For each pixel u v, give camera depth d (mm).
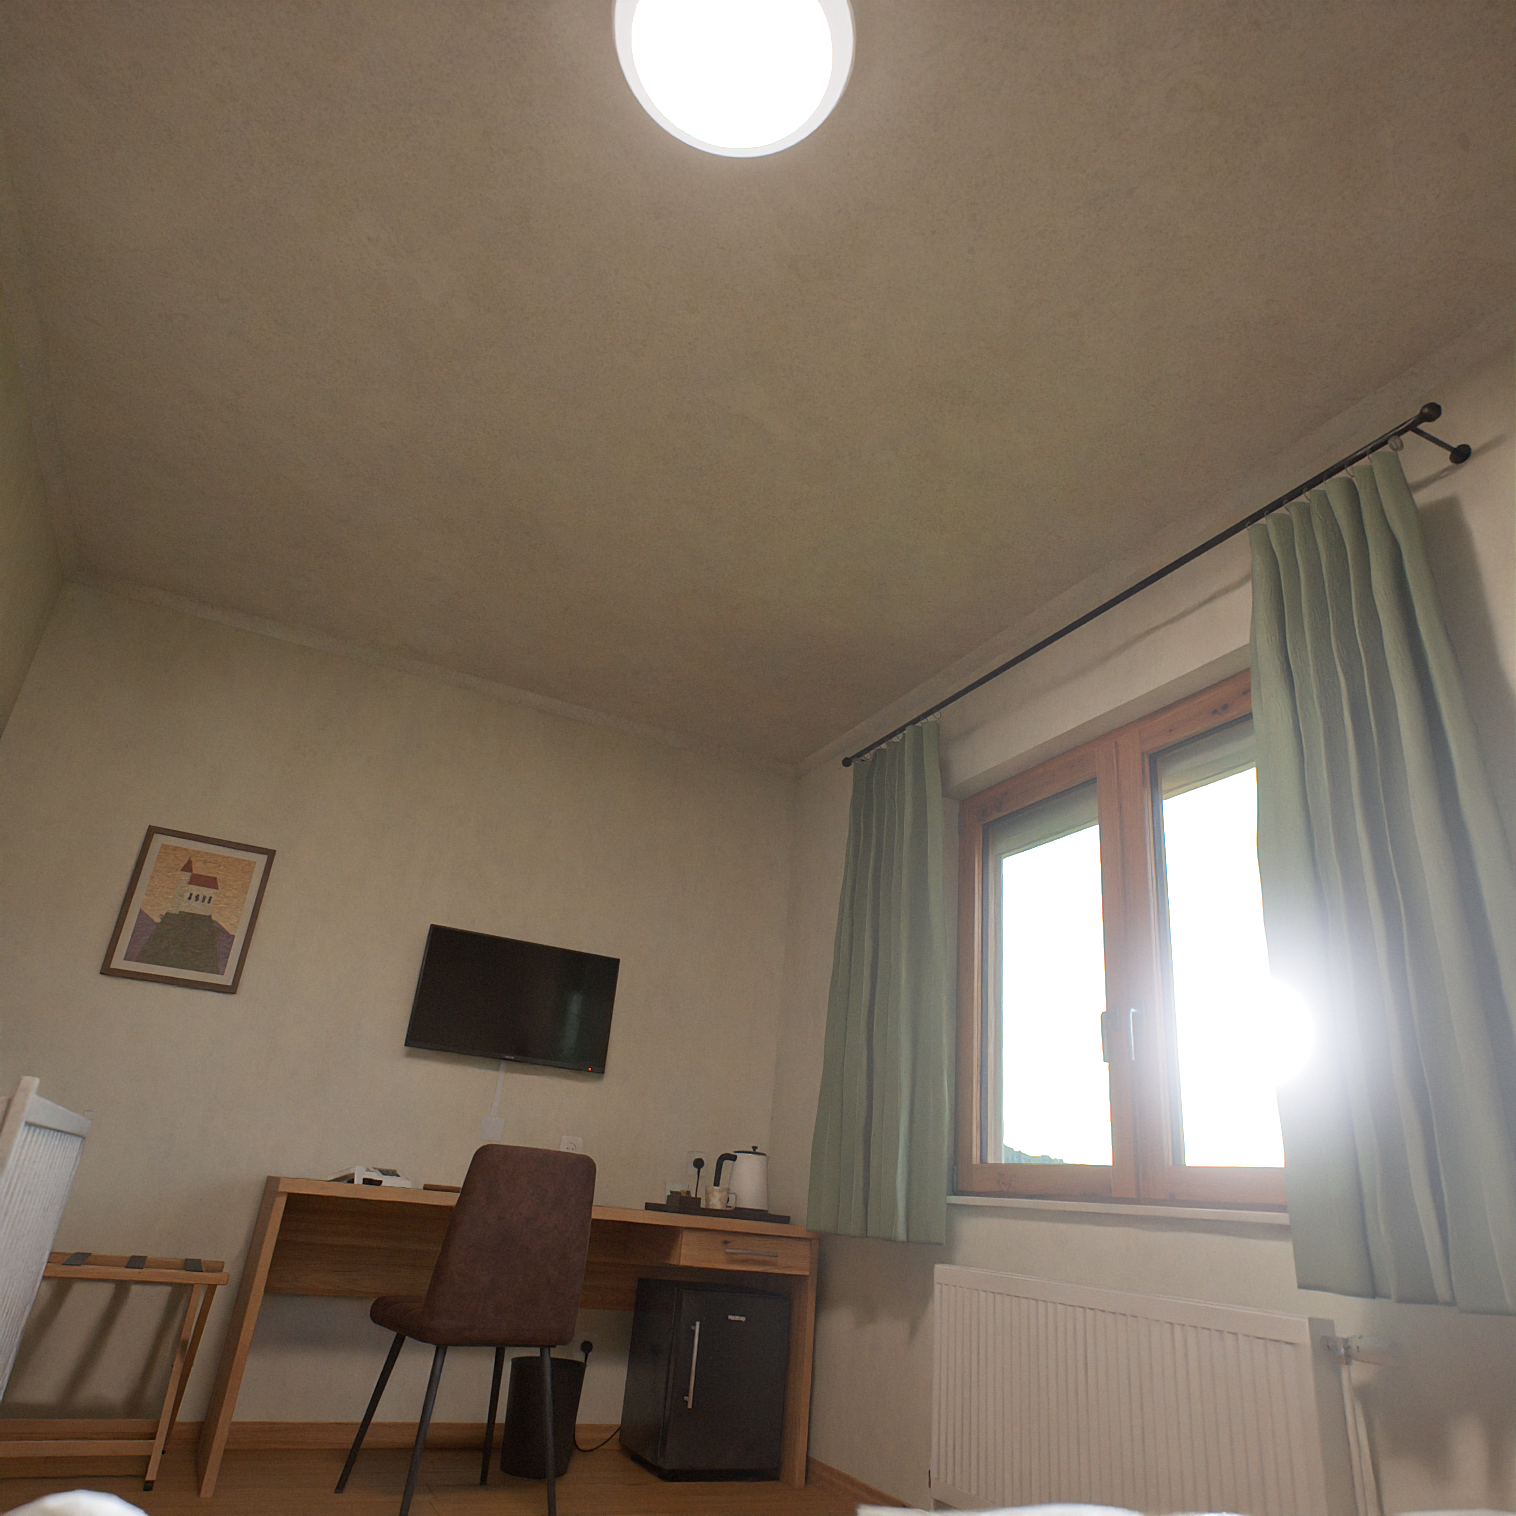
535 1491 3096
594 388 2737
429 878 4055
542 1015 4007
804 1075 4202
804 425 2793
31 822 3545
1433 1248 1775
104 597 3861
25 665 3627
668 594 3624
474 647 4108
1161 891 2946
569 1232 2983
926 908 3484
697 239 2291
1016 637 3615
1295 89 1896
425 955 3889
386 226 2336
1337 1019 2056
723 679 4167
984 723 3692
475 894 4113
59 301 2636
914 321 2443
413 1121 3769
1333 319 2340
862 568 3376
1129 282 2295
